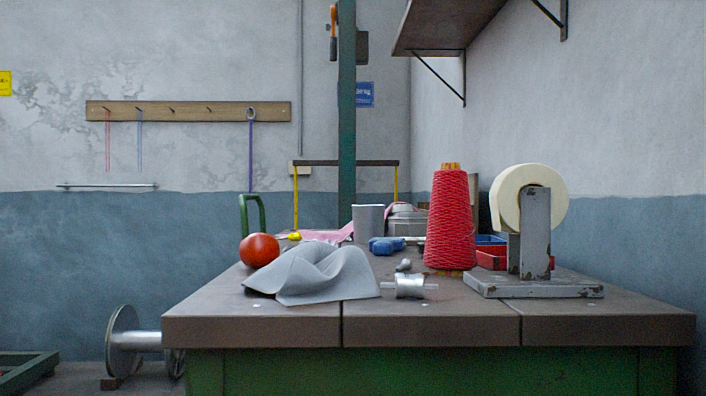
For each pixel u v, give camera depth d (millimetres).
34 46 2829
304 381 555
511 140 1178
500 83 1259
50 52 2831
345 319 532
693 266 571
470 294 636
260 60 2856
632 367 562
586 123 819
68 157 2838
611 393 562
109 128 2841
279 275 647
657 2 636
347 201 1772
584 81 826
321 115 2866
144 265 2851
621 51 717
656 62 638
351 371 556
